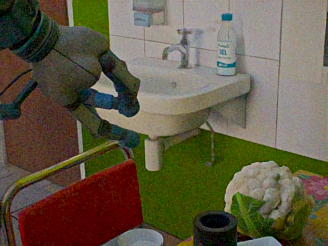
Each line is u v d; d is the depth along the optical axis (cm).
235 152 201.9
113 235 131.6
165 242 240.5
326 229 108.4
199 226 61.8
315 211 115.3
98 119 70.4
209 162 201.6
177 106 164.7
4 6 59.3
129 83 70.1
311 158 180.8
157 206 239.1
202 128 208.9
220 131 203.2
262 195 100.7
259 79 185.8
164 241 240.8
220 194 212.3
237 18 185.5
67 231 120.4
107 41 68.3
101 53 67.6
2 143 330.0
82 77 65.6
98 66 66.5
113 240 250.2
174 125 171.5
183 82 192.7
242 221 100.6
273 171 102.6
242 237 106.4
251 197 99.6
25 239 111.4
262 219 98.9
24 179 113.3
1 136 328.4
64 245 120.0
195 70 194.2
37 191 299.4
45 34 64.0
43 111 295.4
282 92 181.0
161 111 165.8
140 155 238.1
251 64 186.4
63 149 291.8
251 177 103.5
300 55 159.0
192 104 166.2
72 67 65.3
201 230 61.3
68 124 282.9
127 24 221.8
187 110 166.0
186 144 217.7
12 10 60.6
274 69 180.8
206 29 195.5
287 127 183.2
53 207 116.7
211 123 205.2
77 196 122.1
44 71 66.1
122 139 74.1
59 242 118.7
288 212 99.6
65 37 65.8
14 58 301.3
